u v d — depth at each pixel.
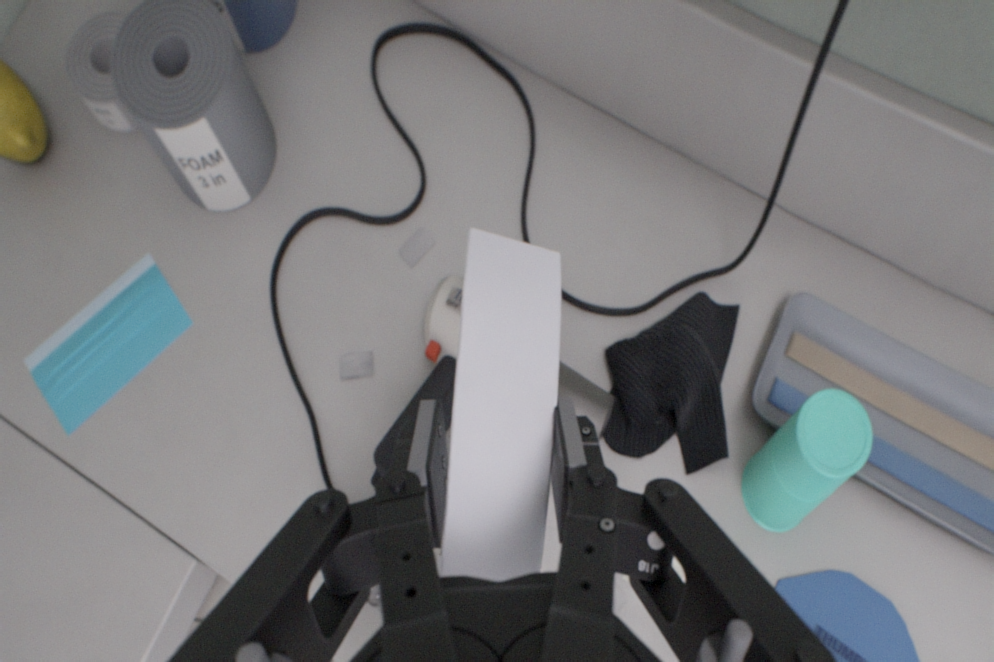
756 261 0.509
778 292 0.503
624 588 0.467
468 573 0.144
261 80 0.564
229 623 0.089
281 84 0.562
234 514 0.493
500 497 0.141
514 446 0.140
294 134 0.553
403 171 0.541
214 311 0.526
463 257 0.523
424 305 0.517
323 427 0.502
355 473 0.493
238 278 0.530
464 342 0.138
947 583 0.455
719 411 0.469
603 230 0.521
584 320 0.507
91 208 0.548
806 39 0.425
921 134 0.416
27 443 0.512
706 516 0.109
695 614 0.105
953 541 0.460
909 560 0.460
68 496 0.502
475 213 0.530
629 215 0.522
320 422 0.503
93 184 0.552
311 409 0.500
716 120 0.486
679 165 0.528
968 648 0.447
